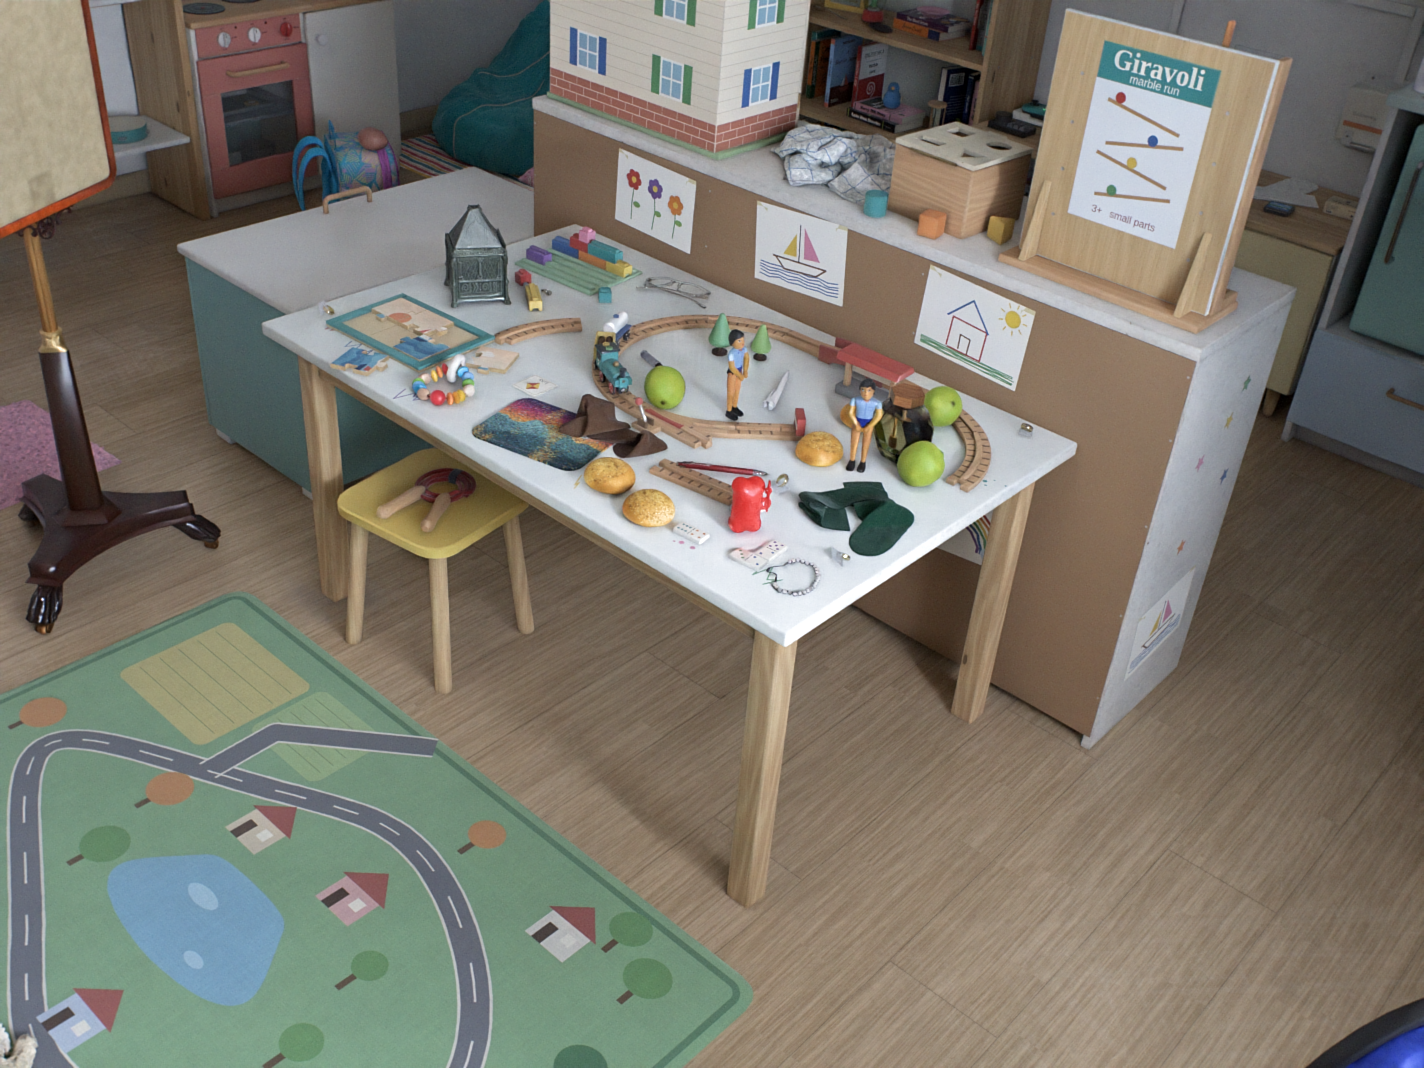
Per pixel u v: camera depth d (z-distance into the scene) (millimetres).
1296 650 2850
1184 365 2139
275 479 3121
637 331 2514
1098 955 2161
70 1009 1955
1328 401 3457
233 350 3027
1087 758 2535
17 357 3506
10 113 2269
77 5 2354
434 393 2246
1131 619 2413
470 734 2478
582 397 2231
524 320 2541
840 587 1917
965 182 2366
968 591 2603
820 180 2574
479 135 4711
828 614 1886
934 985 2093
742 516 1983
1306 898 2288
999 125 3929
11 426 3219
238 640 2643
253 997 1991
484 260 2540
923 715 2603
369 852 2230
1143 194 2173
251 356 2981
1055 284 2279
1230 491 2542
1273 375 3580
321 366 2378
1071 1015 2065
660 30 2640
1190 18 3825
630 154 2779
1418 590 3062
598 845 2280
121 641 2621
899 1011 2050
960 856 2314
